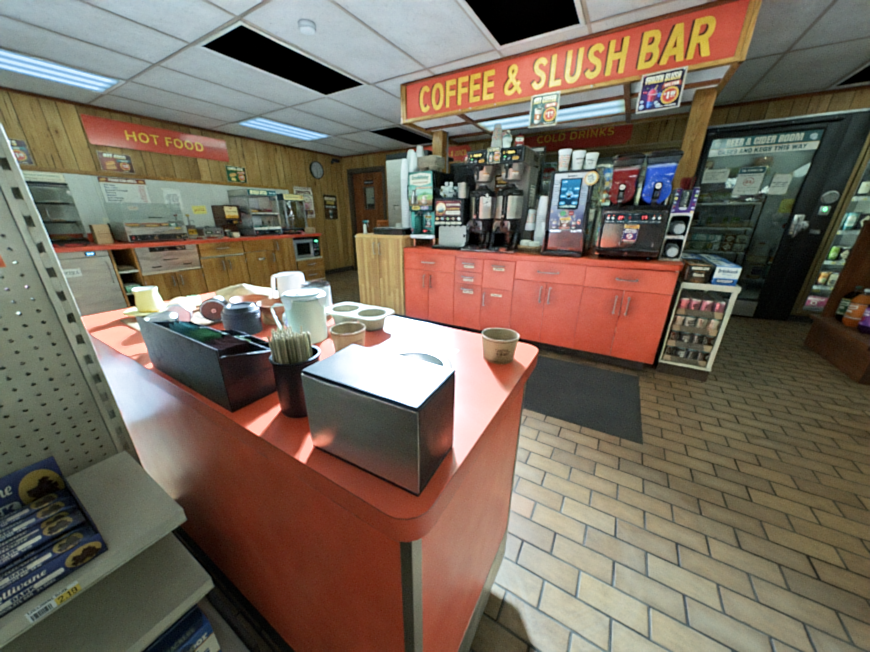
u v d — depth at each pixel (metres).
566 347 2.800
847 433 1.808
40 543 0.529
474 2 1.772
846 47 2.295
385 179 6.035
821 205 3.294
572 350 2.780
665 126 3.755
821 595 1.042
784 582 1.078
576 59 2.189
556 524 1.276
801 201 3.315
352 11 1.862
